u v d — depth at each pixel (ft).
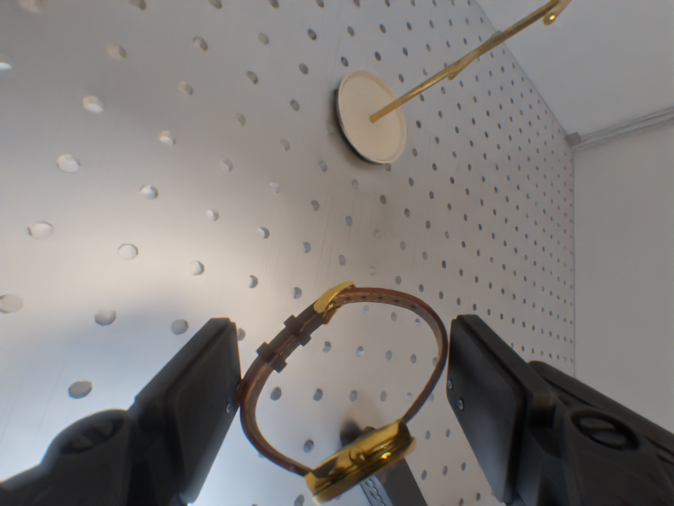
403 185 1.443
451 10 1.859
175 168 0.844
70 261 0.694
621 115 2.757
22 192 0.656
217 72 0.939
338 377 1.124
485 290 1.836
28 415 0.634
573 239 2.957
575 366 2.683
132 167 0.782
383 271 1.314
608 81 2.463
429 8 1.709
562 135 3.011
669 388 2.229
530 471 0.197
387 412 1.261
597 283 2.725
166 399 0.205
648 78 2.382
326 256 1.135
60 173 0.696
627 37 2.125
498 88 2.184
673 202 2.487
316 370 1.069
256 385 0.331
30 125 0.672
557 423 0.203
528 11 2.075
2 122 0.646
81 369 0.691
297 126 1.103
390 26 1.481
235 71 0.975
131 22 0.808
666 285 2.387
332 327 1.125
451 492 1.477
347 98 1.235
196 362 0.242
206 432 0.250
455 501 1.491
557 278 2.634
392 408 1.280
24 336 0.640
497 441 0.226
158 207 0.811
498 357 0.236
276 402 0.969
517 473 0.212
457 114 1.803
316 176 1.137
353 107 1.252
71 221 0.701
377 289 0.364
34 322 0.651
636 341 2.430
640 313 2.457
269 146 1.027
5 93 0.652
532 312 2.229
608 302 2.630
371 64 1.374
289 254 1.040
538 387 0.200
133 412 0.220
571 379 0.284
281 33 1.093
